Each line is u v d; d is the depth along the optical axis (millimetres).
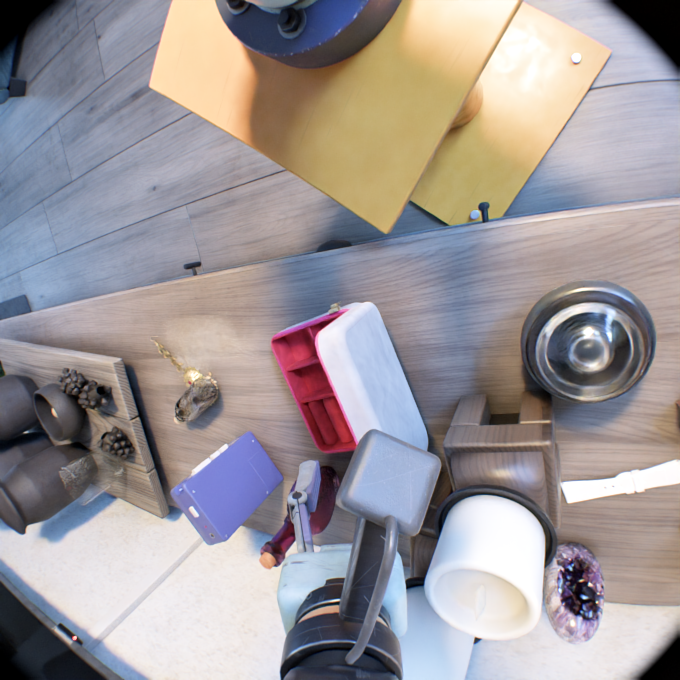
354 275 409
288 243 1078
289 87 344
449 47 275
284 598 153
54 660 416
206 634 509
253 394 543
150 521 787
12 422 722
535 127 712
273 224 1079
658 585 364
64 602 594
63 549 734
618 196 697
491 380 380
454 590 239
